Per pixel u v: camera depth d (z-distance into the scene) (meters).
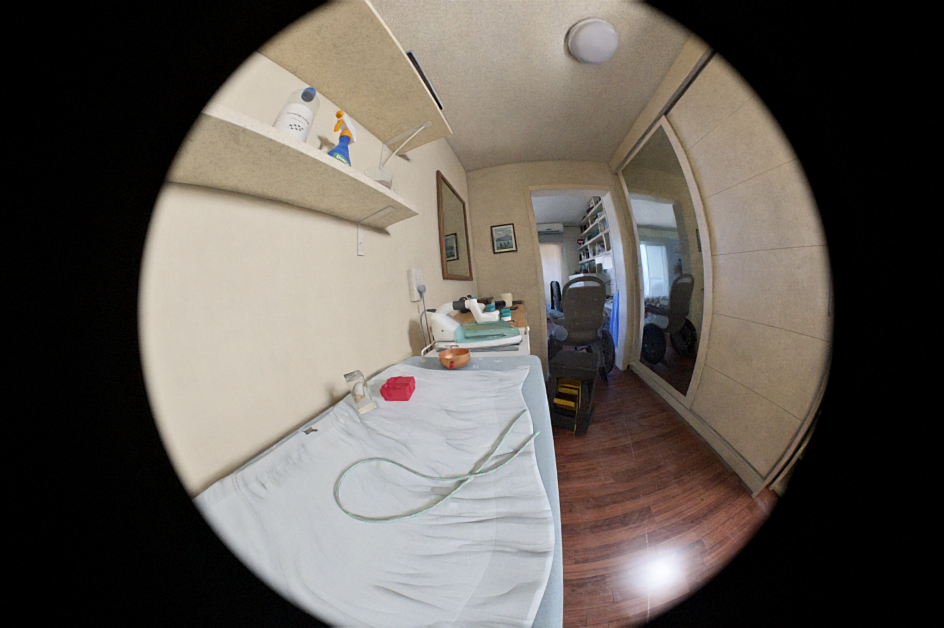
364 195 0.289
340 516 0.054
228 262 0.086
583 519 0.376
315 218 0.262
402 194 0.610
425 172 0.782
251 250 0.127
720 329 0.453
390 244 0.568
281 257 0.195
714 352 0.489
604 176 1.302
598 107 0.588
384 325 0.532
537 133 1.010
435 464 0.136
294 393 0.203
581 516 0.394
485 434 0.181
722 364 0.416
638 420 0.855
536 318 1.729
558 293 3.401
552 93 0.564
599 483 0.537
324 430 0.154
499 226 1.647
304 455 0.101
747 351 0.255
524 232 1.618
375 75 0.142
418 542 0.053
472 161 1.424
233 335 0.100
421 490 0.102
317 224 0.271
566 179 1.416
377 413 0.218
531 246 1.628
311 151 0.116
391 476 0.112
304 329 0.254
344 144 0.210
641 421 0.832
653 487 0.362
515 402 0.238
